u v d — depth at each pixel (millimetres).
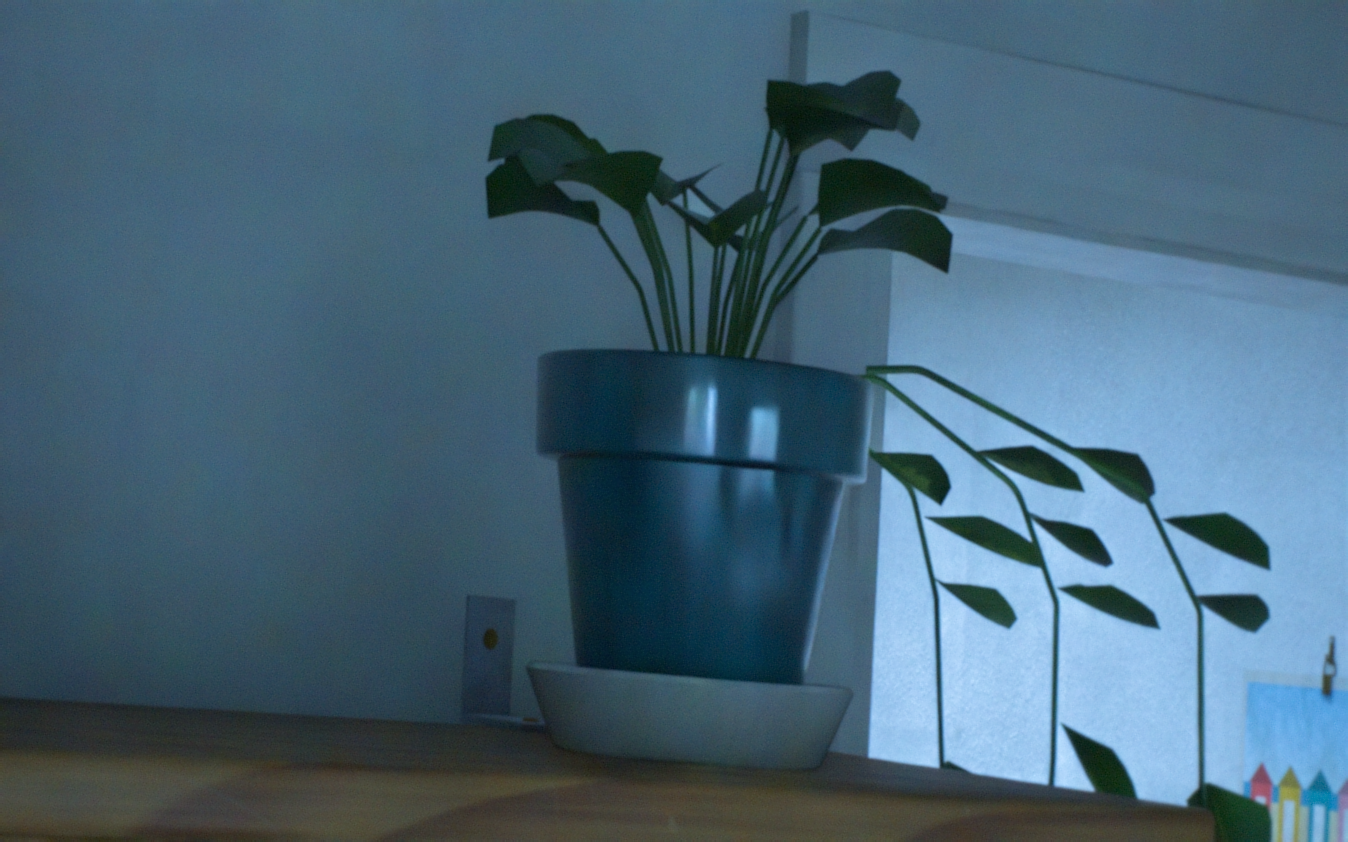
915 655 4011
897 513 4077
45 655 1147
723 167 1312
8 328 1141
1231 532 1081
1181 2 1453
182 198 1179
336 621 1211
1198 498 3480
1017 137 1378
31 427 1145
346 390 1215
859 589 1335
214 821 827
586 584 1055
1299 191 1469
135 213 1169
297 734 1004
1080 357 3713
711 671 1036
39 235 1148
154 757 820
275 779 837
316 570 1207
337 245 1214
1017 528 3813
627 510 1036
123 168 1166
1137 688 3562
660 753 1026
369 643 1219
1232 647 3405
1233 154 1447
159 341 1173
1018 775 3774
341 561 1213
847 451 1049
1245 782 3363
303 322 1205
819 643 1316
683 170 1301
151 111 1173
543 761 959
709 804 913
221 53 1188
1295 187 1468
